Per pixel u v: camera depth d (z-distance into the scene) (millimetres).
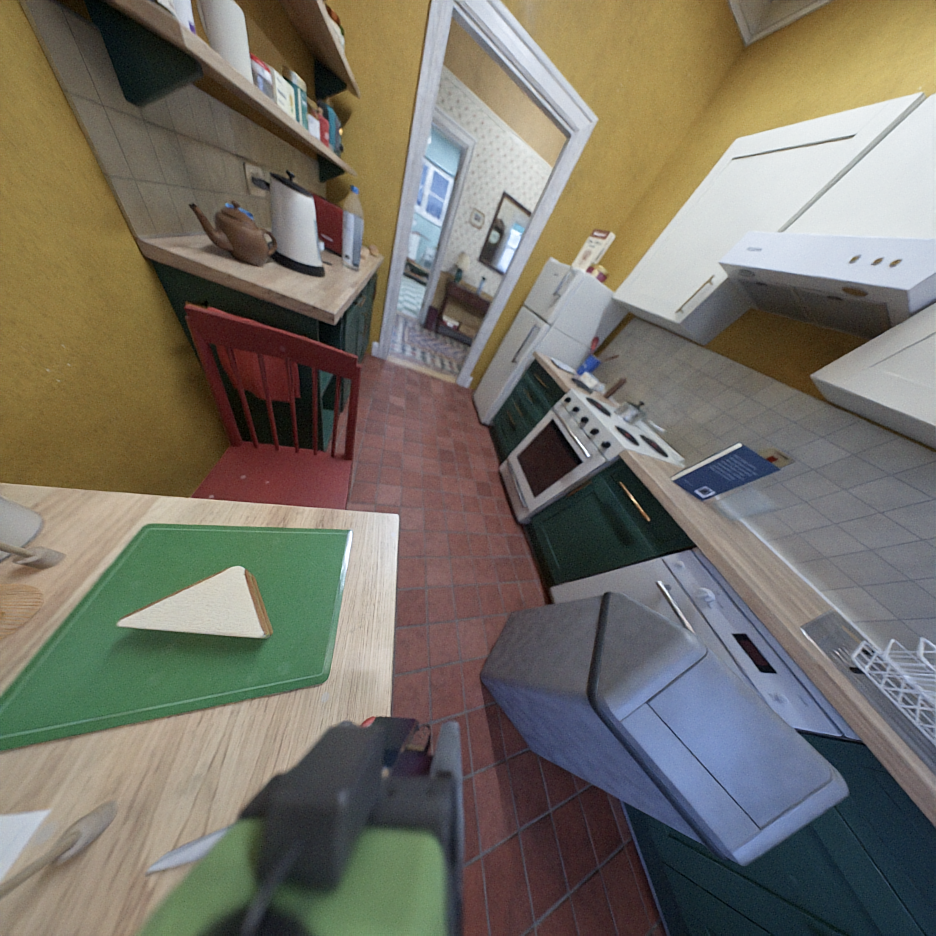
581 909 651
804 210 798
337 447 1414
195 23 533
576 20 1137
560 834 732
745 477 814
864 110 700
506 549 1429
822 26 987
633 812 807
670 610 766
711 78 1309
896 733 441
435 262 3296
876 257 583
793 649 528
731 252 858
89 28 370
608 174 1576
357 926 57
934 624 618
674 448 1253
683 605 738
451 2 1071
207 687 234
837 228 726
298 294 648
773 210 859
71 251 408
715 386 1136
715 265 1000
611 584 956
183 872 175
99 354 478
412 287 5707
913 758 413
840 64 926
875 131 677
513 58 1194
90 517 284
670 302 1141
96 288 453
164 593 264
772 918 506
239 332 515
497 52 1183
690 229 1114
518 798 748
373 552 400
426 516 1348
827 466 814
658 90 1325
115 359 509
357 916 59
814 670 500
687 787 429
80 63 369
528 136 2496
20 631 214
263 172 857
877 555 706
